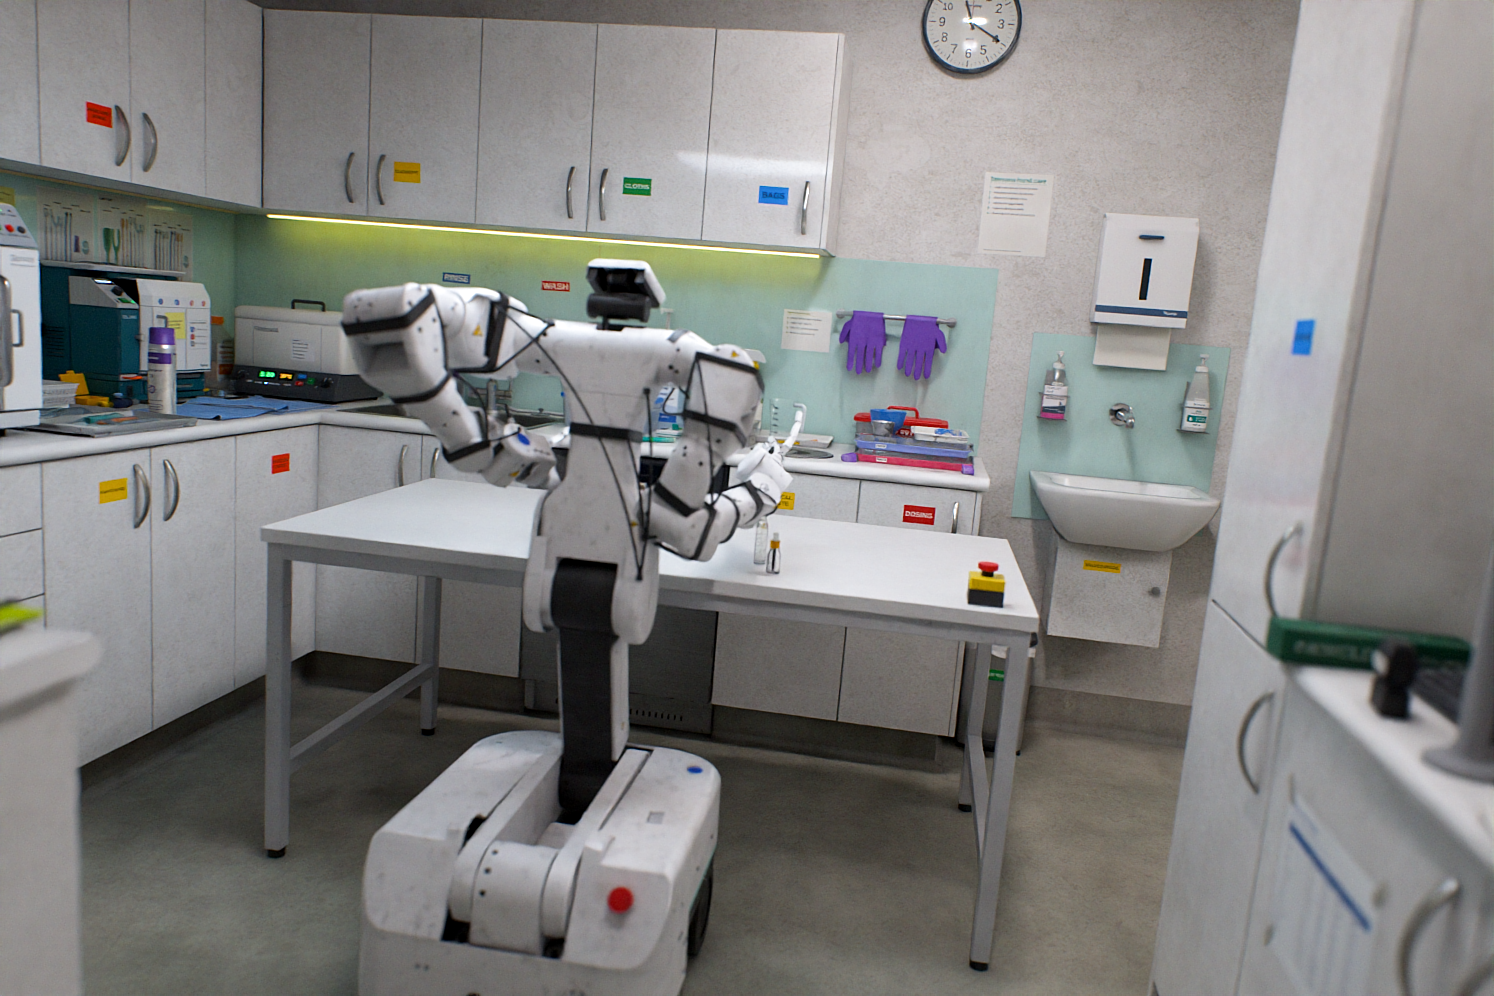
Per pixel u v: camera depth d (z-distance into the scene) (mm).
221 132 3296
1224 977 1622
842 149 3437
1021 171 3457
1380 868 1154
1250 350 1839
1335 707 1274
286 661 2390
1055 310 3502
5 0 2517
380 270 3848
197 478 2826
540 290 3764
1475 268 1378
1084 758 3447
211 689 2978
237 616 3057
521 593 3330
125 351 3077
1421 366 1405
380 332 1751
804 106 3205
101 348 3067
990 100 3440
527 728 3317
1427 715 1237
